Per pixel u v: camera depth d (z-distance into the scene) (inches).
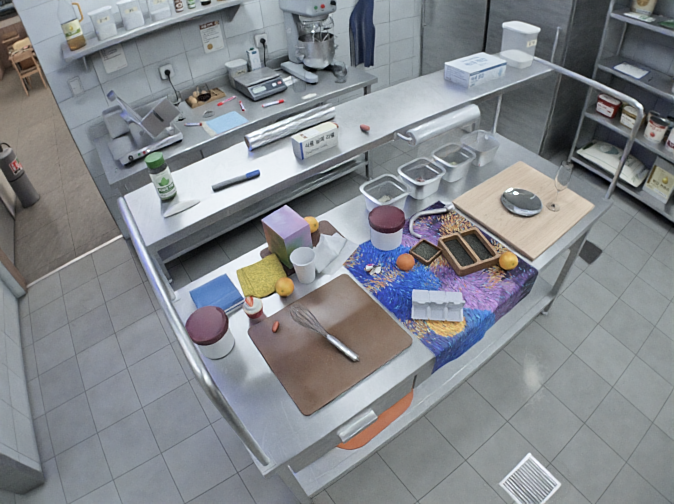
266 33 106.08
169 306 30.01
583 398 72.93
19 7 66.23
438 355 46.52
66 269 110.52
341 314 50.74
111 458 71.18
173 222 37.74
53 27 72.95
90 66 83.65
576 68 105.89
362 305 51.47
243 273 56.89
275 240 55.61
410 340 47.35
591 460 63.89
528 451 67.35
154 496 66.02
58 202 136.35
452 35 125.79
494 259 53.85
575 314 87.30
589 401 72.25
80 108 87.98
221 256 109.32
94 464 70.11
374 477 67.46
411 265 54.36
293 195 112.84
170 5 86.14
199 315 46.81
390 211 57.11
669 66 93.30
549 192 64.37
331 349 47.33
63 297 102.68
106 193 105.42
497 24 109.07
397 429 66.00
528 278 52.87
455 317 49.54
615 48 104.98
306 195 125.17
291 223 54.83
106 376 84.81
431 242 59.04
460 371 72.52
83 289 104.32
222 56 102.93
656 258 96.41
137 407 79.32
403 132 47.25
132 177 79.76
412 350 46.99
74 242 118.98
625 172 109.56
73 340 92.23
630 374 74.71
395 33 131.54
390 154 138.06
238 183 41.27
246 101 98.20
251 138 44.38
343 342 47.89
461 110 48.64
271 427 41.60
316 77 100.91
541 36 99.10
